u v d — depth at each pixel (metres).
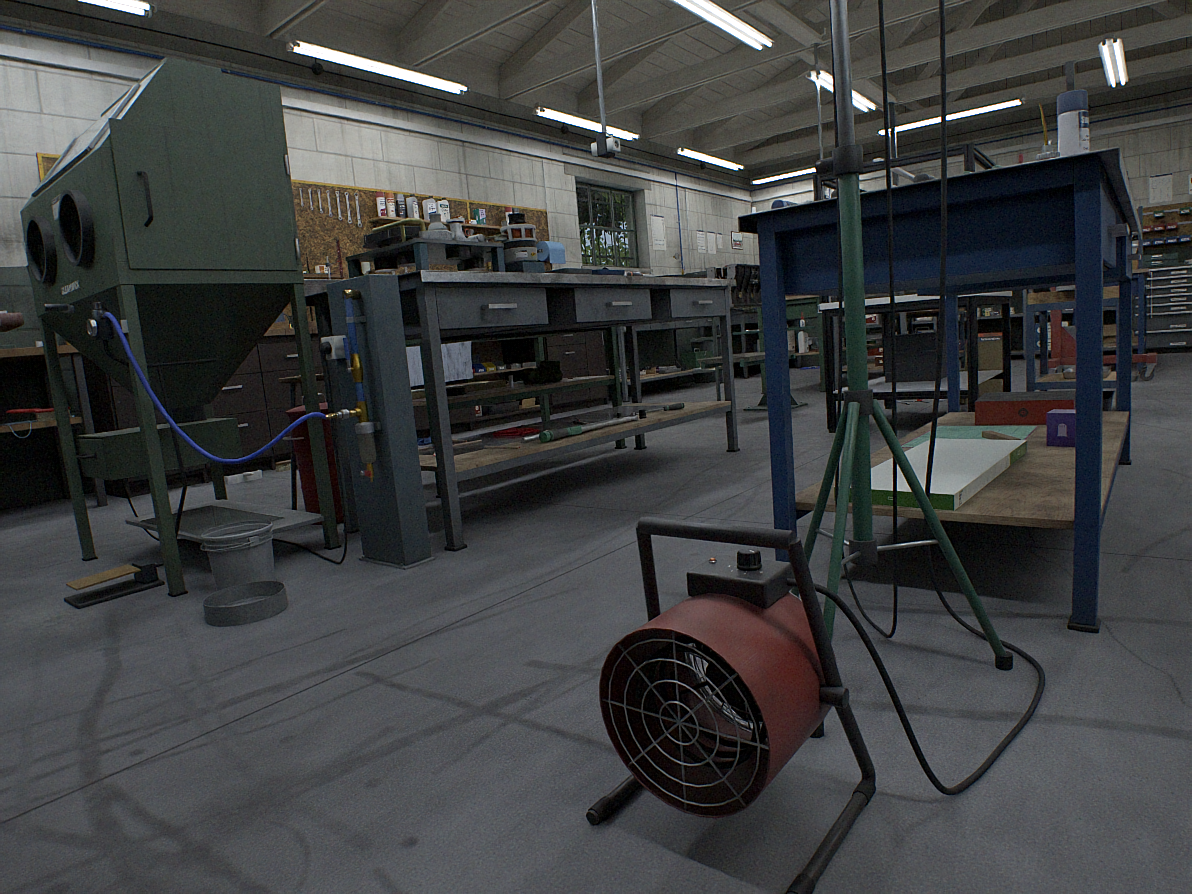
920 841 0.817
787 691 0.776
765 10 5.342
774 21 5.552
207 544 1.955
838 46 1.083
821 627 0.806
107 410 3.879
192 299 2.080
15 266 3.925
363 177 5.678
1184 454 2.677
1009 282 2.316
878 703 1.133
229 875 0.858
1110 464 1.751
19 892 0.841
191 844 0.921
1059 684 1.129
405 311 2.282
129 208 1.898
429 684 1.347
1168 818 0.801
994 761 0.951
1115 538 1.801
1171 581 1.488
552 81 6.484
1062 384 3.771
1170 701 1.041
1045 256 1.280
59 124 4.059
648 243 8.753
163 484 1.997
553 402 6.591
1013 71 7.139
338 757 1.114
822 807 0.897
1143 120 7.732
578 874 0.820
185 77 2.000
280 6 4.794
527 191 7.118
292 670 1.459
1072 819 0.821
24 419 3.985
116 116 1.972
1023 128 8.476
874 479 1.672
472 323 2.299
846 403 1.168
